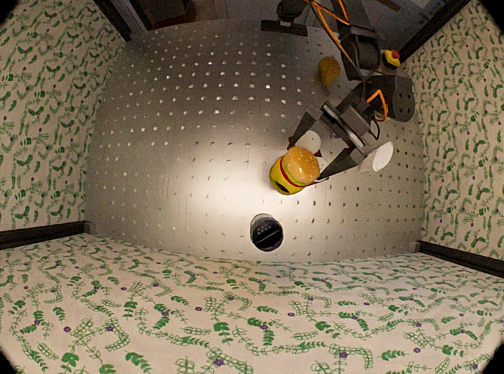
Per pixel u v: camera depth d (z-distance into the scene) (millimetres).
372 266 406
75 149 430
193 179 510
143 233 493
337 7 184
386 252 485
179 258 445
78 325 107
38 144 258
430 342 82
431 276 255
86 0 178
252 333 191
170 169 500
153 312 202
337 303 255
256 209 494
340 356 130
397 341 119
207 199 496
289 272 411
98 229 494
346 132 255
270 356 146
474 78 147
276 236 357
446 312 116
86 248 347
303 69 511
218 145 502
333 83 509
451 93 283
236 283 343
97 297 184
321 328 193
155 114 507
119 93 513
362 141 252
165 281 307
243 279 365
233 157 500
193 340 163
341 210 492
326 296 285
